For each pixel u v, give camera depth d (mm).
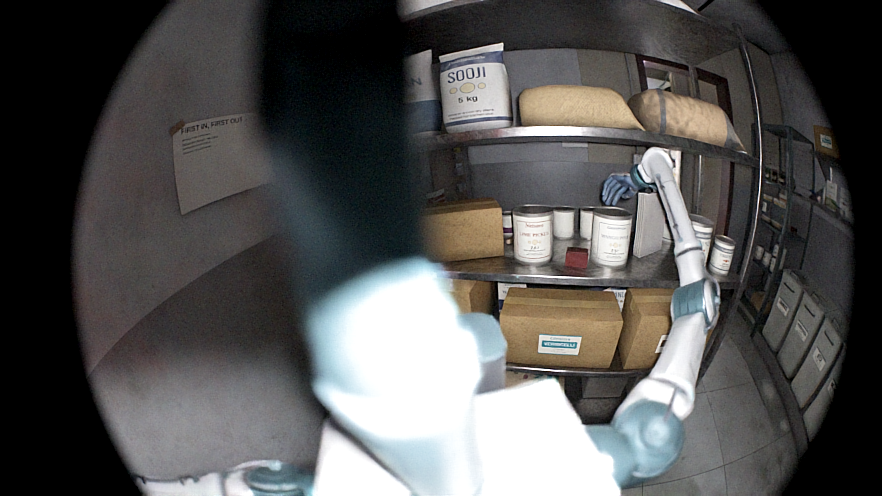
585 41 685
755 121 292
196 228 338
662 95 463
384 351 60
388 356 61
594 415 1052
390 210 51
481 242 923
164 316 246
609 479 126
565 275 758
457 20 580
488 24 619
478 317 328
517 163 1983
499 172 2064
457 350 80
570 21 540
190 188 304
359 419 67
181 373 264
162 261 249
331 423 203
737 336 1219
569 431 179
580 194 1915
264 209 530
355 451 176
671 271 674
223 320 411
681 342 256
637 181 511
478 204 953
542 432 184
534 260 836
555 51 1453
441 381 75
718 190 1535
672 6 247
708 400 912
